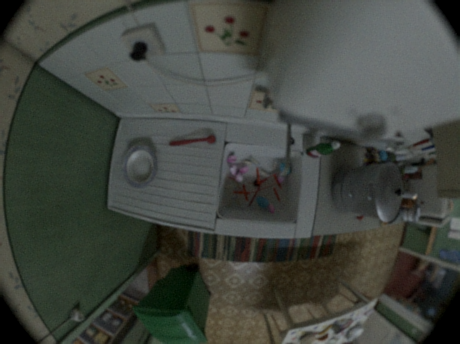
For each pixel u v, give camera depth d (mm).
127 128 731
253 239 1489
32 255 163
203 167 709
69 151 416
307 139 720
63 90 314
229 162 871
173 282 1096
